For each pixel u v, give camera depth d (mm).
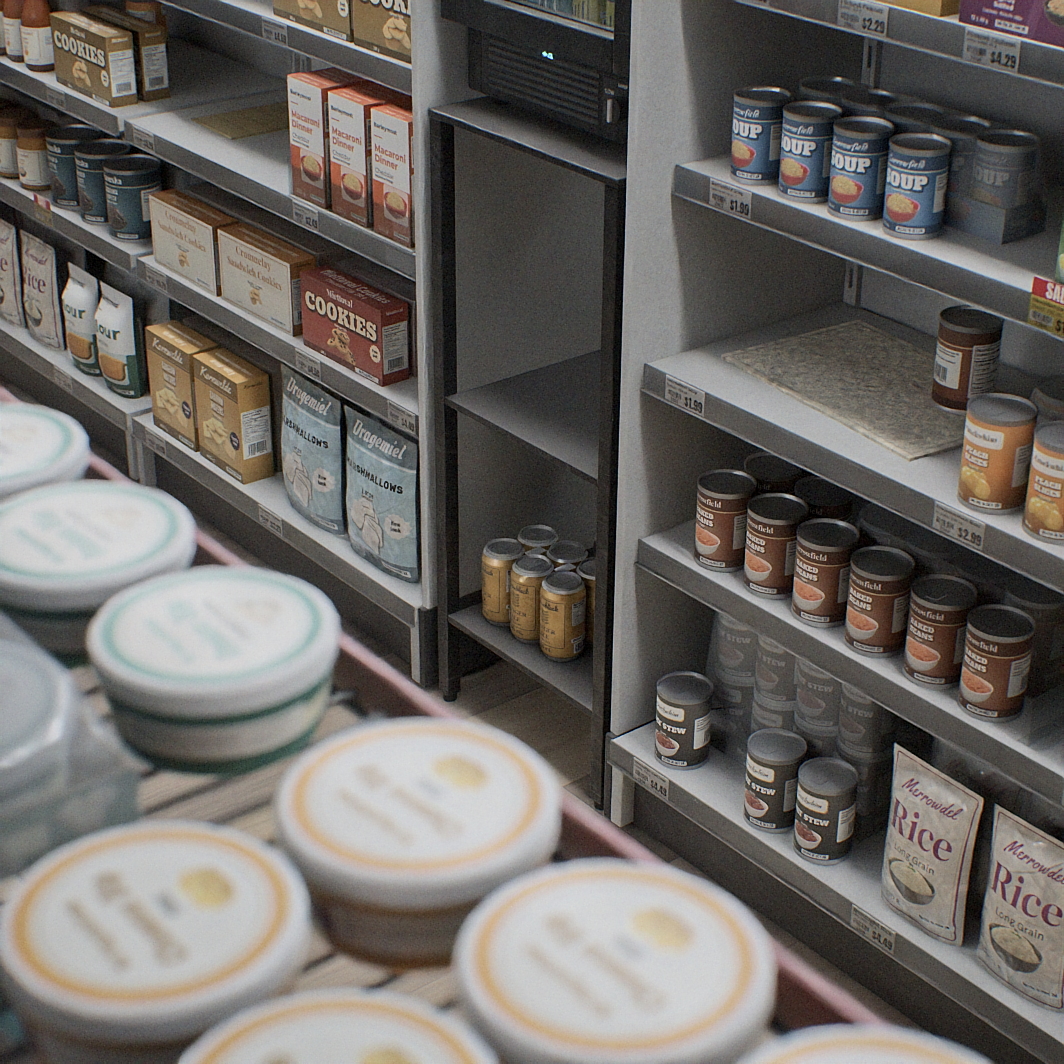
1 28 3839
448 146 2739
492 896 759
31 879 742
